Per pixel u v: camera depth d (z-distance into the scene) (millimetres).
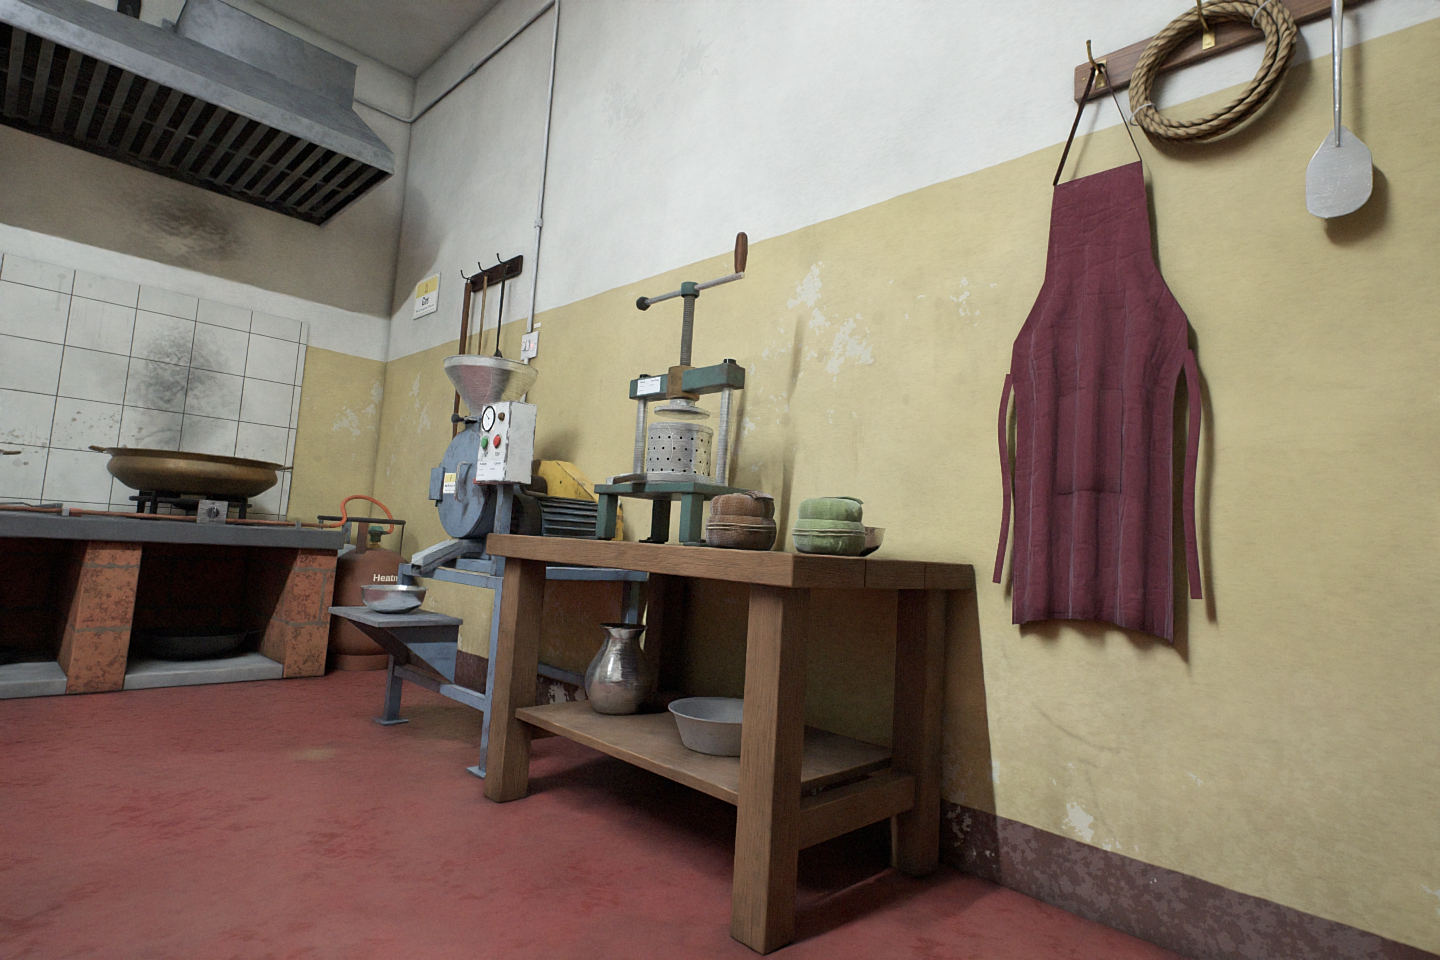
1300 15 1202
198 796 1588
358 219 3750
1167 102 1341
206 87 2586
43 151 2942
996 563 1428
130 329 3102
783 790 1137
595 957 1069
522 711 1655
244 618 3230
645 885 1299
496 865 1342
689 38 2343
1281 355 1182
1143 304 1296
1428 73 1099
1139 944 1210
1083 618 1298
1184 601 1236
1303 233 1180
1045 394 1387
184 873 1247
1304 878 1094
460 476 2216
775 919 1118
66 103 2722
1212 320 1253
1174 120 1330
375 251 3803
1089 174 1423
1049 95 1496
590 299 2573
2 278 2843
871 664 1636
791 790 1150
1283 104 1218
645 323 2340
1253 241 1225
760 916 1109
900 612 1487
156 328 3162
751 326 2011
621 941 1115
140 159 3112
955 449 1552
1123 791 1268
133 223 3128
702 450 1744
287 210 3525
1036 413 1396
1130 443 1276
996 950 1159
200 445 3258
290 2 3445
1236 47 1275
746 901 1131
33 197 2918
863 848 1523
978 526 1499
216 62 2838
